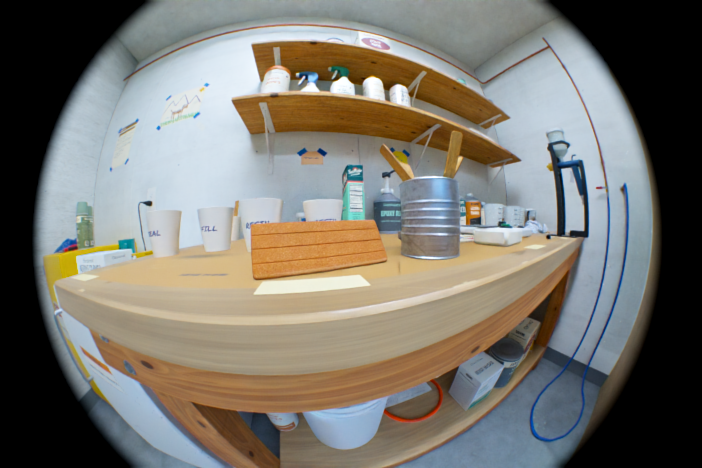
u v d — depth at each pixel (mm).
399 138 706
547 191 631
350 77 599
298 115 505
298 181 650
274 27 486
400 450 285
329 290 98
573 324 394
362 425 285
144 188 458
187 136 498
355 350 74
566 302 486
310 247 138
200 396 81
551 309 509
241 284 103
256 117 469
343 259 145
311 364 70
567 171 452
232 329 60
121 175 385
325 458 270
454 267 129
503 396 360
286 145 623
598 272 284
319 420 278
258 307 73
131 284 70
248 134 578
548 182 610
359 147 693
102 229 358
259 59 406
